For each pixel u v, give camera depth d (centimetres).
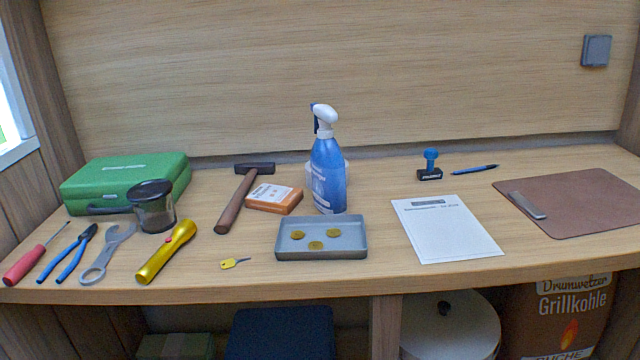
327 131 67.4
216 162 99.9
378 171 90.3
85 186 77.1
